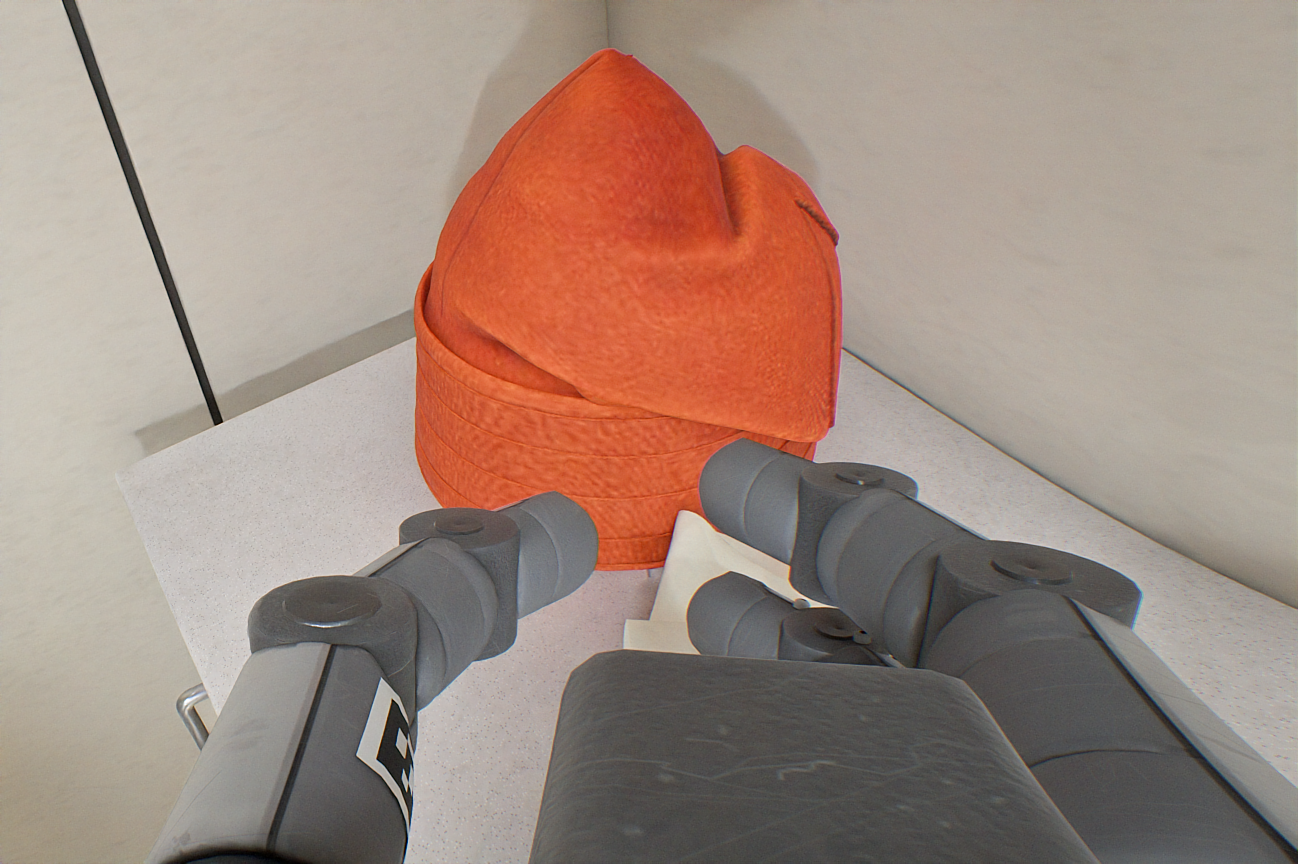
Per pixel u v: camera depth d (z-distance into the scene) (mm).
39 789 683
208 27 397
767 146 397
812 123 362
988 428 336
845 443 360
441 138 477
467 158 490
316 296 509
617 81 274
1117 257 259
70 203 425
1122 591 66
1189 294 245
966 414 345
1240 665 243
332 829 68
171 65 402
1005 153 280
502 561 124
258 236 473
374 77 441
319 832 67
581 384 296
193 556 416
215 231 463
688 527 311
